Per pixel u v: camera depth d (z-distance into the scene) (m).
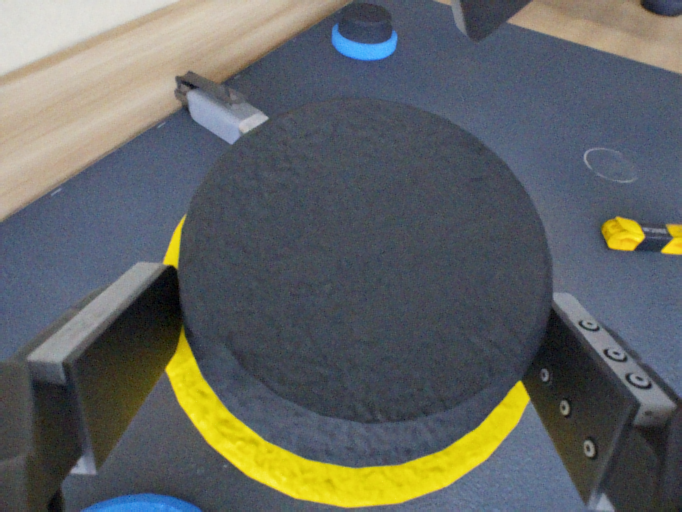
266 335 0.075
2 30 0.366
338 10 0.759
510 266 0.084
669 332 0.381
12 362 0.058
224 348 0.074
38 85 0.392
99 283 0.365
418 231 0.085
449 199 0.088
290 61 0.631
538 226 0.088
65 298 0.353
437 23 0.758
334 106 0.095
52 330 0.074
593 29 0.828
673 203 0.495
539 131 0.567
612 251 0.438
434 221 0.086
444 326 0.078
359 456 0.085
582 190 0.496
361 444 0.072
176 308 0.097
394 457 0.086
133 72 0.472
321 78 0.607
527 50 0.718
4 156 0.392
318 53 0.653
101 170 0.453
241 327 0.075
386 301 0.079
